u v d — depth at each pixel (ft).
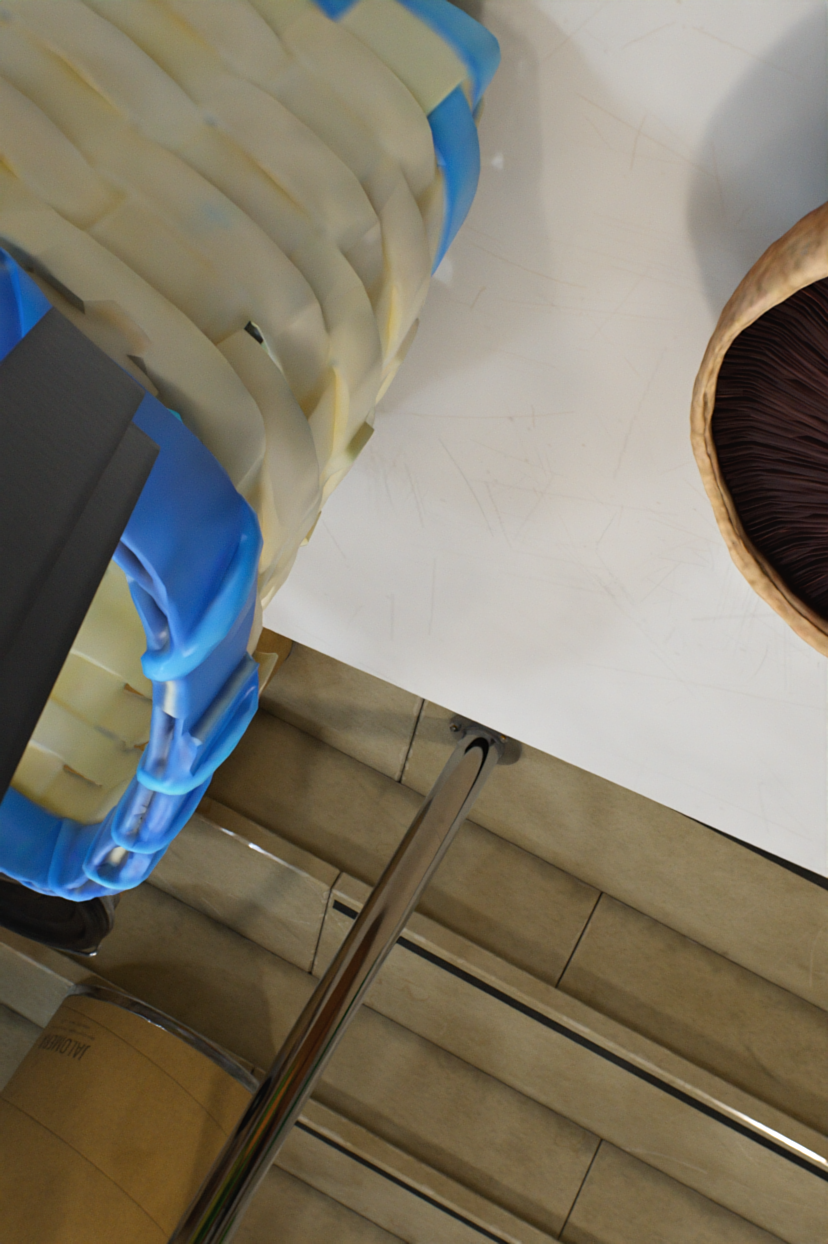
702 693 1.157
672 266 0.866
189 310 0.587
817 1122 5.816
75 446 0.174
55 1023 6.385
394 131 0.695
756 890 5.626
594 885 6.209
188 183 0.613
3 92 0.586
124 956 6.762
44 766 1.048
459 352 1.004
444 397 1.044
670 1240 6.426
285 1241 7.105
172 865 6.640
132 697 1.072
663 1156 6.429
